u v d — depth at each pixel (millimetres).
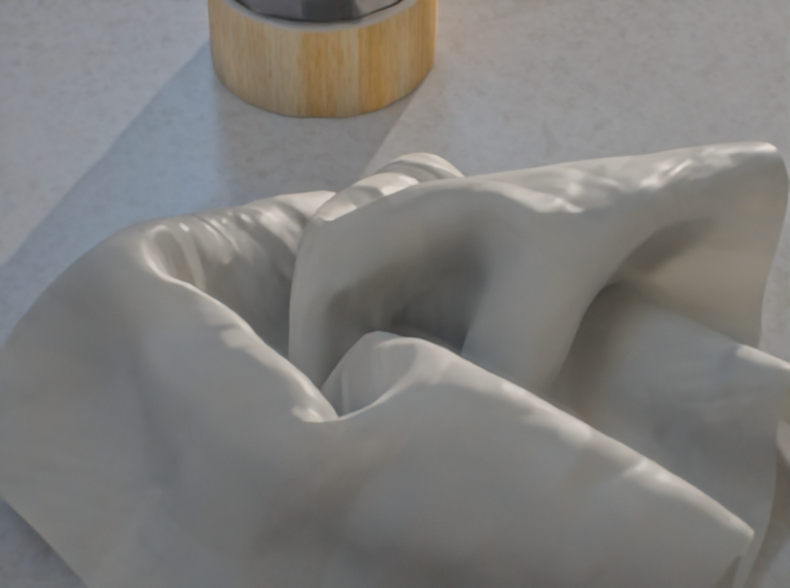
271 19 510
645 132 526
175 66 546
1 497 430
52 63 546
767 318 474
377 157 517
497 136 524
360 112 529
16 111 530
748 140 524
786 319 474
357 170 513
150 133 524
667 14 566
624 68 547
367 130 525
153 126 526
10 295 478
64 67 545
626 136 525
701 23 563
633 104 535
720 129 527
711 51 553
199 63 547
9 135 523
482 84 541
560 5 569
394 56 522
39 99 534
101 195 505
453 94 537
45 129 525
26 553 419
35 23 560
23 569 416
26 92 537
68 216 499
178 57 549
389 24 513
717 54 552
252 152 518
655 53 552
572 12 566
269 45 513
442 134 524
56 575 415
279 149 519
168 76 542
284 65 516
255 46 516
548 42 555
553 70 546
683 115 532
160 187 508
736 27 562
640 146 522
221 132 524
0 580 413
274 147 520
